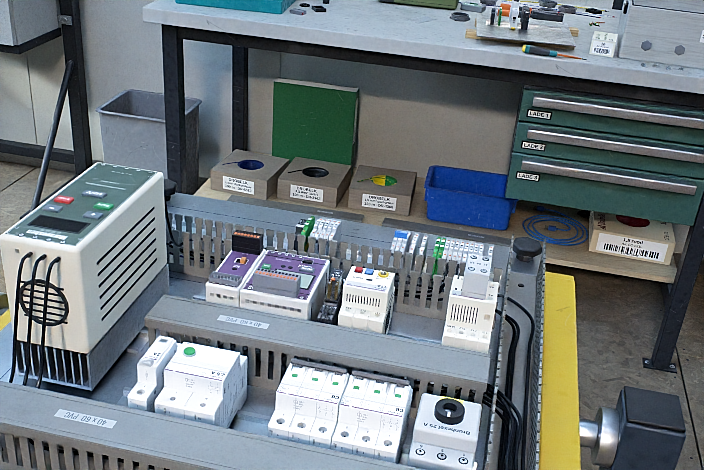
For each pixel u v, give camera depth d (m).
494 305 0.804
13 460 0.672
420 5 2.431
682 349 2.518
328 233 1.006
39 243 0.706
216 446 0.644
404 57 2.171
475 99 2.839
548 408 0.851
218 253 0.954
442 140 2.931
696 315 2.697
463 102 2.853
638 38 2.050
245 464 0.629
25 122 3.276
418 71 2.839
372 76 2.882
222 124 3.092
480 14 2.315
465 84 2.823
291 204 2.670
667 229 2.553
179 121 2.392
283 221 1.113
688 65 2.046
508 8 2.452
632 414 0.821
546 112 2.134
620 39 2.115
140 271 0.833
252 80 2.987
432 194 2.610
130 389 0.774
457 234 2.566
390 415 0.674
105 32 3.028
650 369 2.415
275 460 0.635
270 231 0.970
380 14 2.319
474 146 2.916
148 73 3.064
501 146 2.894
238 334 0.777
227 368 0.712
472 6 2.421
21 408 0.667
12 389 0.686
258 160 2.819
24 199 3.092
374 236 1.094
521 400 0.809
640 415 0.820
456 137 2.915
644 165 2.142
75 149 3.145
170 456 0.631
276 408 0.696
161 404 0.696
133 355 0.833
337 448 0.675
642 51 2.061
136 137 2.808
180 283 0.958
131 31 3.004
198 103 2.919
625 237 2.503
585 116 2.118
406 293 0.941
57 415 0.662
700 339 2.574
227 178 2.715
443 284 0.946
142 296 0.848
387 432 0.682
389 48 2.109
